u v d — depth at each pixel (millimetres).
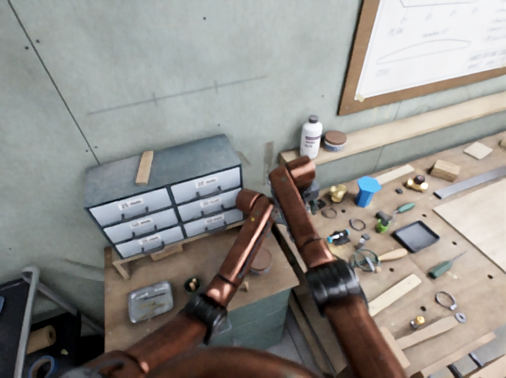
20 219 901
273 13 743
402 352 807
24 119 706
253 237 753
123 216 792
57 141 774
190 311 679
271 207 772
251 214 788
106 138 818
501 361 819
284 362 341
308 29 808
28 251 1003
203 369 326
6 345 880
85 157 836
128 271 1024
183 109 842
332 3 780
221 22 714
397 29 896
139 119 815
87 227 1025
